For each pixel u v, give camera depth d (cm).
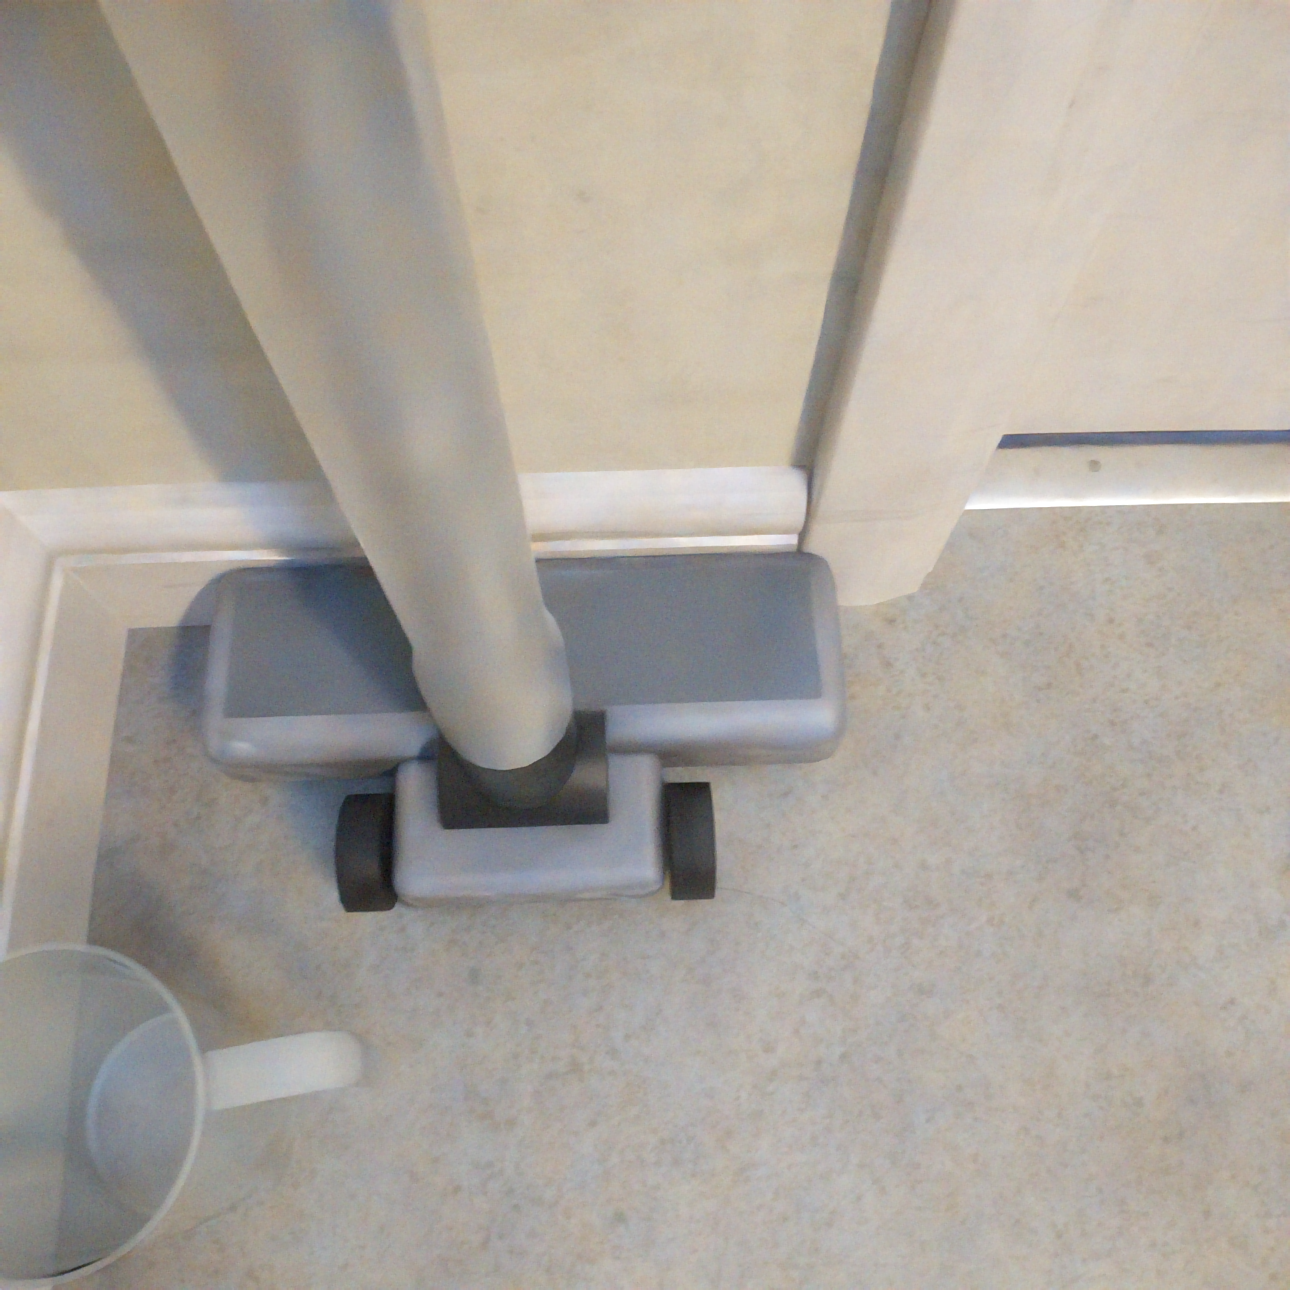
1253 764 47.9
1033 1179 42.0
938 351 33.8
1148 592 50.8
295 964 44.9
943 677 49.3
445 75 25.9
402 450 18.7
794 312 34.2
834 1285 40.7
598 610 43.6
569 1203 41.7
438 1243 41.2
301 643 43.0
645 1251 41.1
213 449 40.0
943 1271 40.8
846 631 50.1
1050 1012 44.2
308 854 46.5
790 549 45.4
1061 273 31.3
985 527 52.0
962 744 48.2
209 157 13.0
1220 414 51.9
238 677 42.5
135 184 28.4
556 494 42.2
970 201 28.2
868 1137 42.5
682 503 42.5
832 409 37.9
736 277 32.7
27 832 40.9
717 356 36.0
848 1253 41.1
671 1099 43.0
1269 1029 43.9
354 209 13.9
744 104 27.0
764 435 40.3
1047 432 52.9
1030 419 51.9
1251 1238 41.1
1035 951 45.1
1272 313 45.0
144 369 35.6
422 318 16.2
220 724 41.9
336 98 12.4
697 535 44.6
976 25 23.3
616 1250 41.1
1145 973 44.7
